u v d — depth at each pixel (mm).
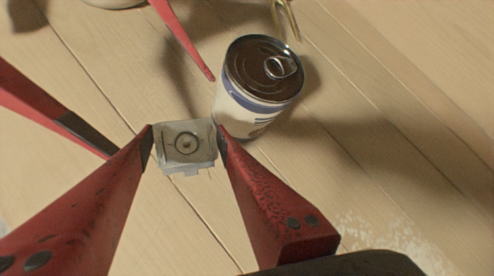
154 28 275
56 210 57
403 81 389
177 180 207
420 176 304
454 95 400
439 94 406
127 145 104
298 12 380
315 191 246
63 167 184
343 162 275
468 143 370
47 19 235
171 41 273
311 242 56
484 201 322
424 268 246
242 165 94
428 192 297
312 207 68
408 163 308
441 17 354
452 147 353
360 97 336
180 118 233
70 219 54
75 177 184
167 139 139
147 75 243
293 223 59
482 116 387
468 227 292
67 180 181
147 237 181
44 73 211
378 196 269
